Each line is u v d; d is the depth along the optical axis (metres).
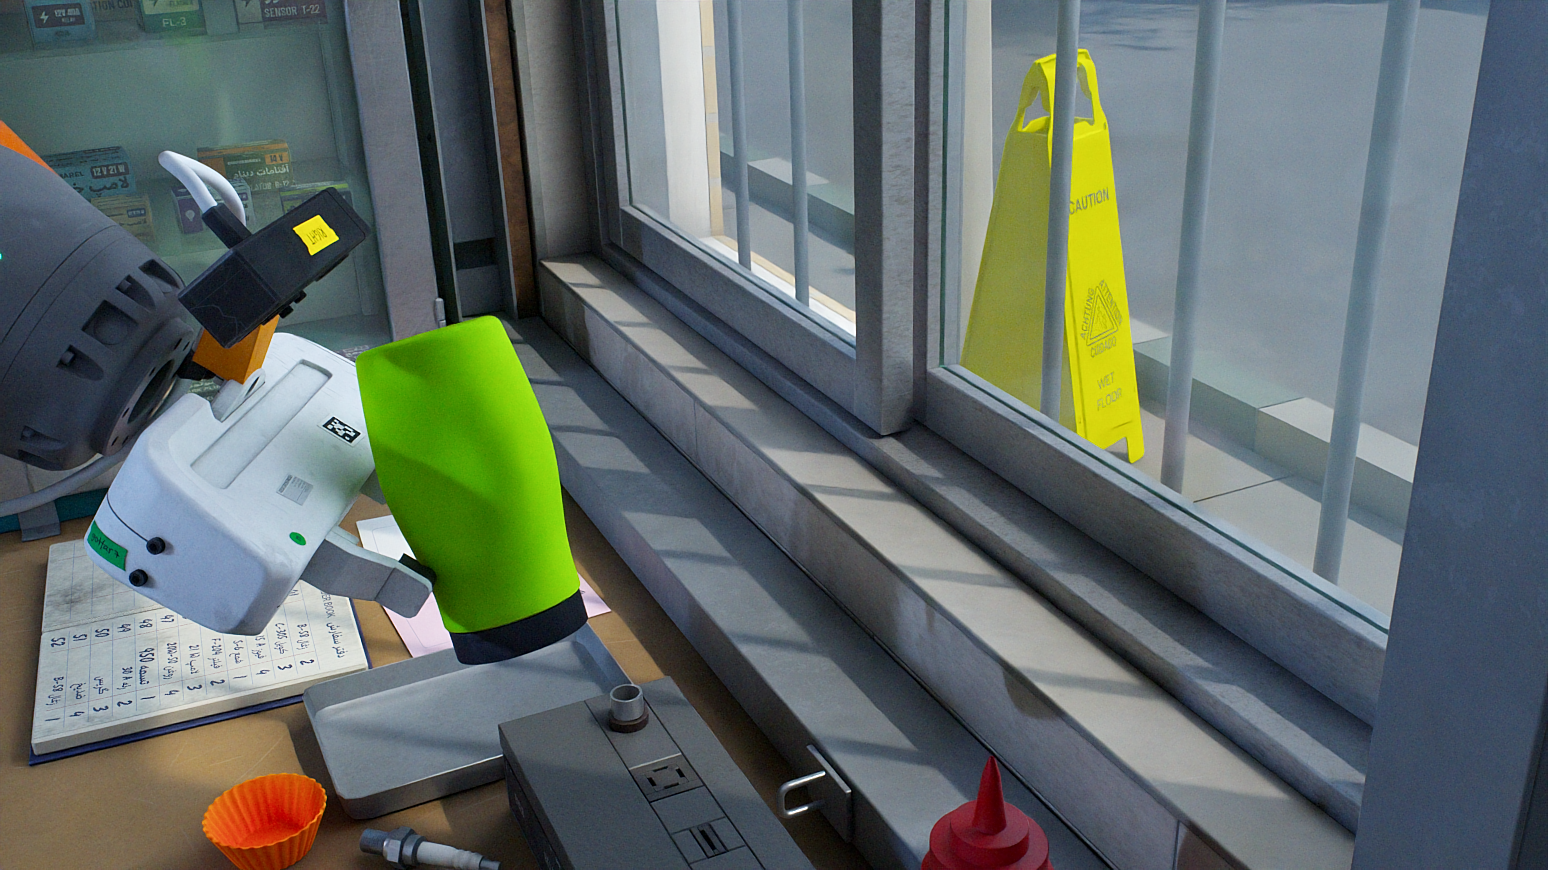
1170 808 0.699
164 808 0.907
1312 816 0.685
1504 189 0.360
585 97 1.486
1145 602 0.836
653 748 0.843
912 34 0.948
